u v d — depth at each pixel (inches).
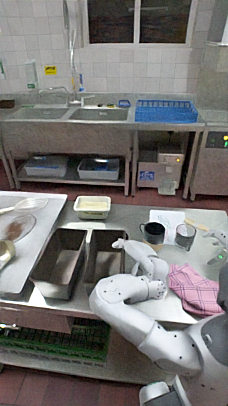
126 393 52.44
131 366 49.45
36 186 124.72
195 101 107.53
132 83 108.87
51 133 100.49
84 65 106.83
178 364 18.33
